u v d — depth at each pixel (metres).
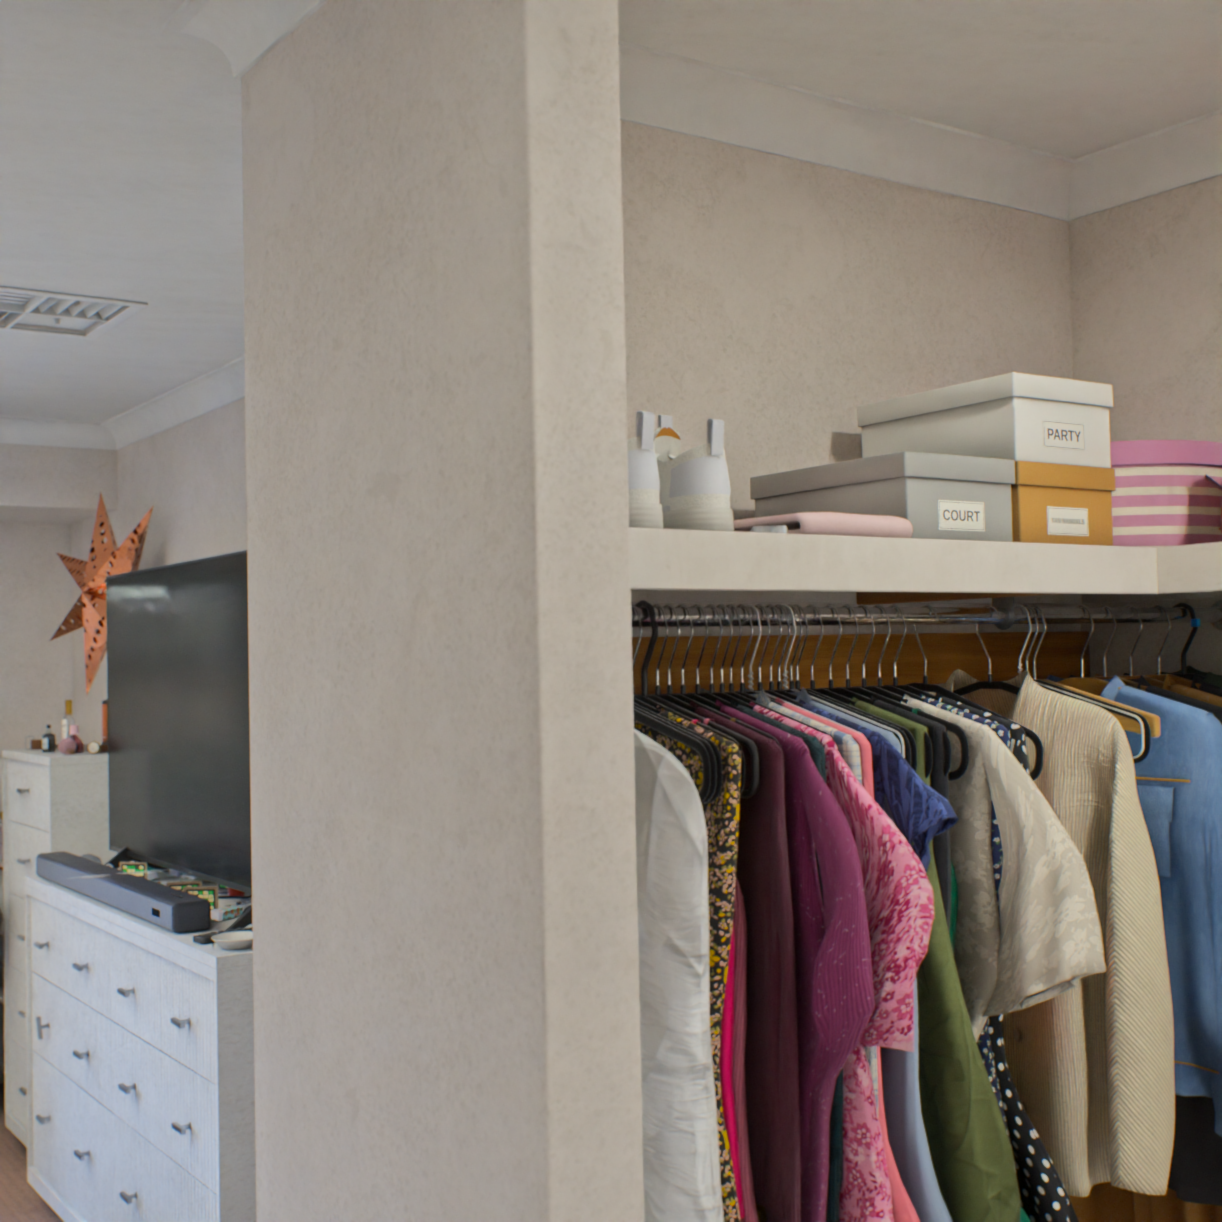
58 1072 4.223
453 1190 1.542
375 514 1.691
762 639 2.314
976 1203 1.760
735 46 2.160
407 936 1.626
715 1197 1.526
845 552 1.810
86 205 2.837
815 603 2.404
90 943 3.969
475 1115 1.505
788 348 2.393
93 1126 3.946
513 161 1.446
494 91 1.476
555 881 1.411
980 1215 1.757
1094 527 2.204
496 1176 1.471
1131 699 2.233
